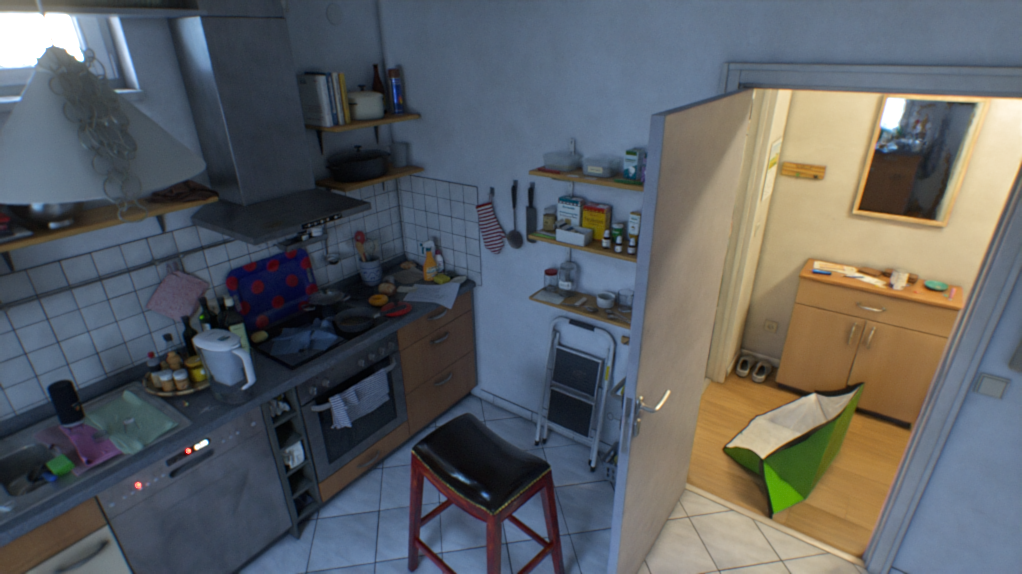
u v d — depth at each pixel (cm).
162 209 206.1
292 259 284.2
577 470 299.6
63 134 84.1
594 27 225.0
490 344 335.4
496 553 194.1
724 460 305.0
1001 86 159.3
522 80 254.1
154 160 91.0
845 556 248.1
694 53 206.2
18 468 194.8
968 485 205.4
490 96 268.0
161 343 241.6
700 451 311.8
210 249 248.8
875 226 322.4
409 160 317.8
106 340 223.4
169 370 222.9
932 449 206.7
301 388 239.4
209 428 206.5
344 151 295.1
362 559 250.4
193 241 241.8
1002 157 278.4
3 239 173.4
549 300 270.0
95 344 220.5
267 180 236.2
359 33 284.4
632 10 213.7
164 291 235.0
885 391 323.8
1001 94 161.0
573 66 236.7
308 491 268.5
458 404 354.5
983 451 198.2
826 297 323.9
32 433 201.7
